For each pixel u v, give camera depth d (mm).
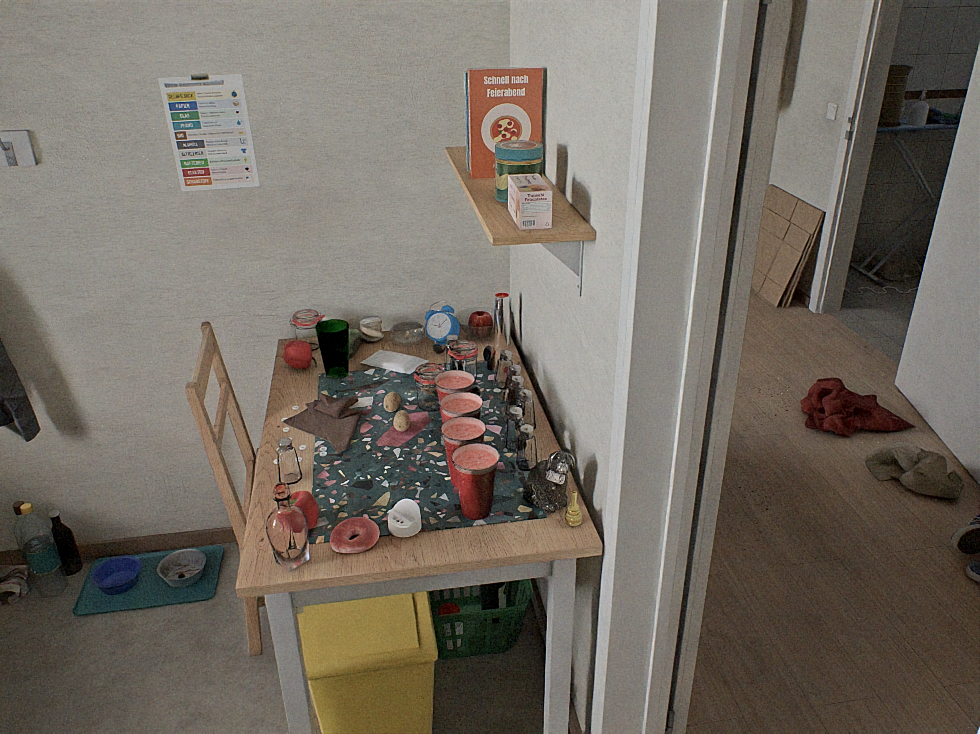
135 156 2159
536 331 2158
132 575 2600
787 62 4552
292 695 1678
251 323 2425
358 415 2007
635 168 1228
